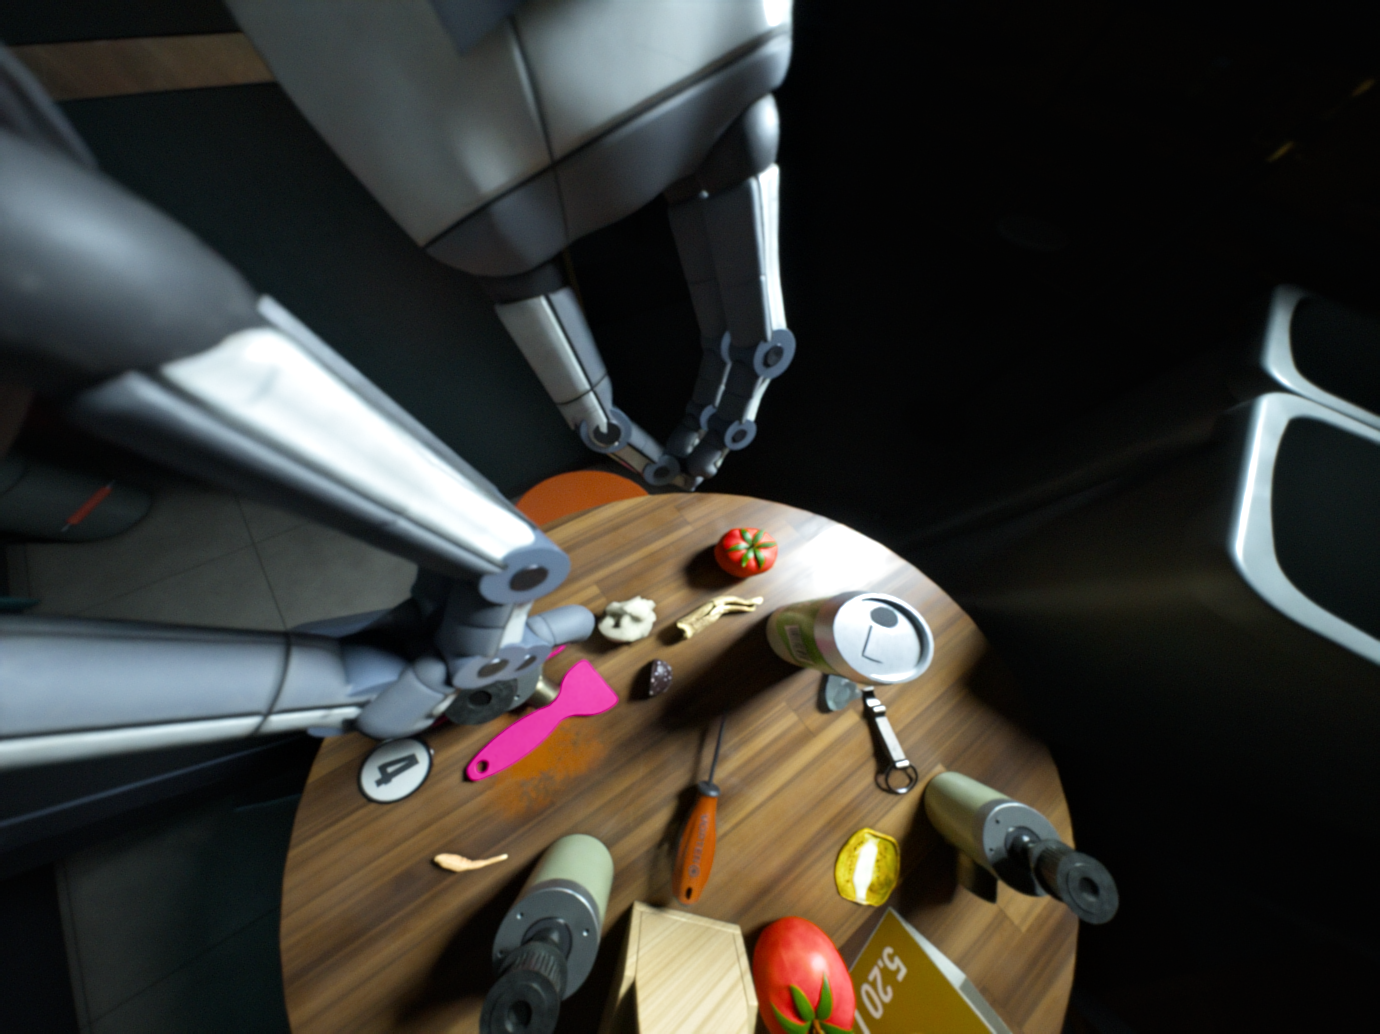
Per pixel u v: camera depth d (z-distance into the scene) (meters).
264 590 0.924
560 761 0.222
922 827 0.222
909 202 2.013
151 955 0.630
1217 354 0.325
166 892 0.667
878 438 1.333
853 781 0.230
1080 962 0.547
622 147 0.052
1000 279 1.683
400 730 0.063
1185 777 0.362
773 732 0.239
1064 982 0.195
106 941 0.632
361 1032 0.167
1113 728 0.360
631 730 0.233
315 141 0.336
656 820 0.213
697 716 0.240
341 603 0.926
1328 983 0.396
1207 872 0.535
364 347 0.516
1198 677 0.236
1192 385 0.320
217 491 1.034
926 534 0.636
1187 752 0.316
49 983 0.589
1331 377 0.336
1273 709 0.219
